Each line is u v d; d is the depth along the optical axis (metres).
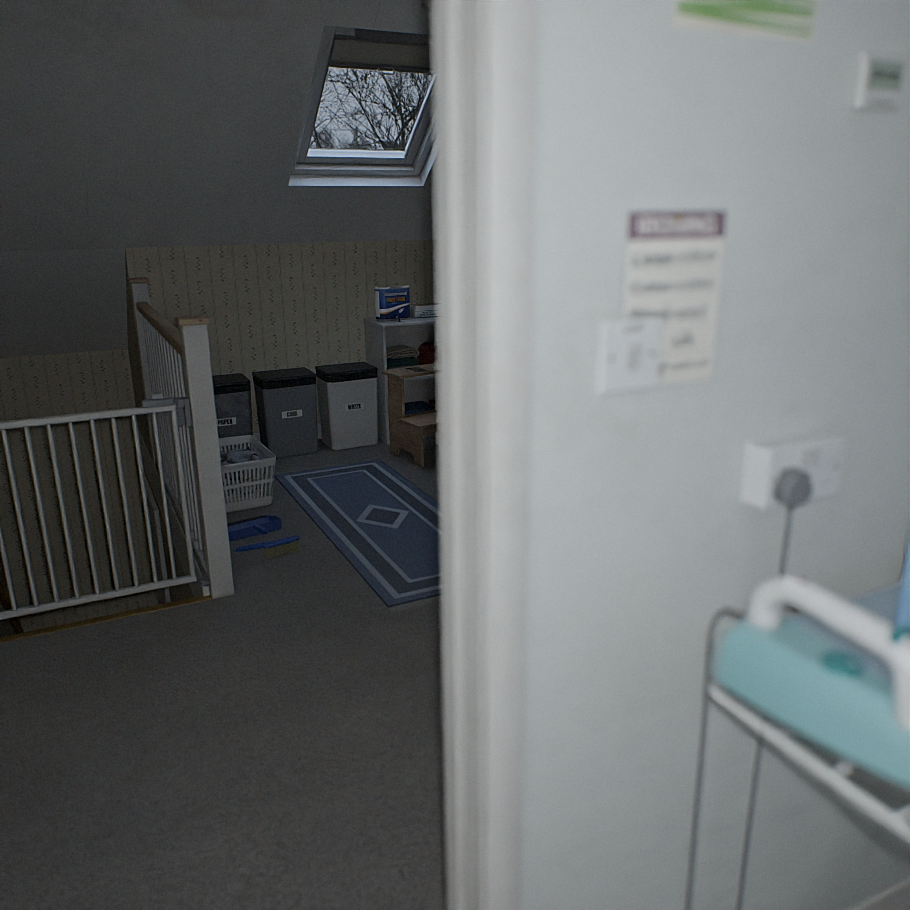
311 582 3.115
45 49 3.111
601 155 0.861
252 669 2.529
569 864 1.147
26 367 4.941
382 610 2.892
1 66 3.122
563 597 1.006
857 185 1.040
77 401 5.121
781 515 1.148
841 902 1.522
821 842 1.433
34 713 2.318
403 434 4.576
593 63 0.828
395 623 2.801
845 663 0.811
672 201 0.918
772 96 0.941
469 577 0.967
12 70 3.152
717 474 1.068
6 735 2.222
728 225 0.963
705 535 1.089
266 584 3.102
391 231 4.840
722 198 0.948
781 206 0.992
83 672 2.522
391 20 3.452
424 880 1.729
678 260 0.943
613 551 1.022
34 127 3.423
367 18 3.408
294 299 4.759
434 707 2.328
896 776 0.752
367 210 4.590
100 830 1.878
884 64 0.983
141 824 1.895
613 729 1.112
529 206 0.823
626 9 0.828
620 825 1.174
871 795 1.466
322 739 2.192
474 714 1.012
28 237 4.007
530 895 1.128
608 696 1.090
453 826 1.103
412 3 3.405
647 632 1.090
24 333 4.710
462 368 0.904
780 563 1.175
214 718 2.287
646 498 1.023
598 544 1.008
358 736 2.203
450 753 1.074
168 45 3.250
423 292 5.111
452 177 0.839
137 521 5.491
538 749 1.058
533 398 0.906
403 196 4.568
